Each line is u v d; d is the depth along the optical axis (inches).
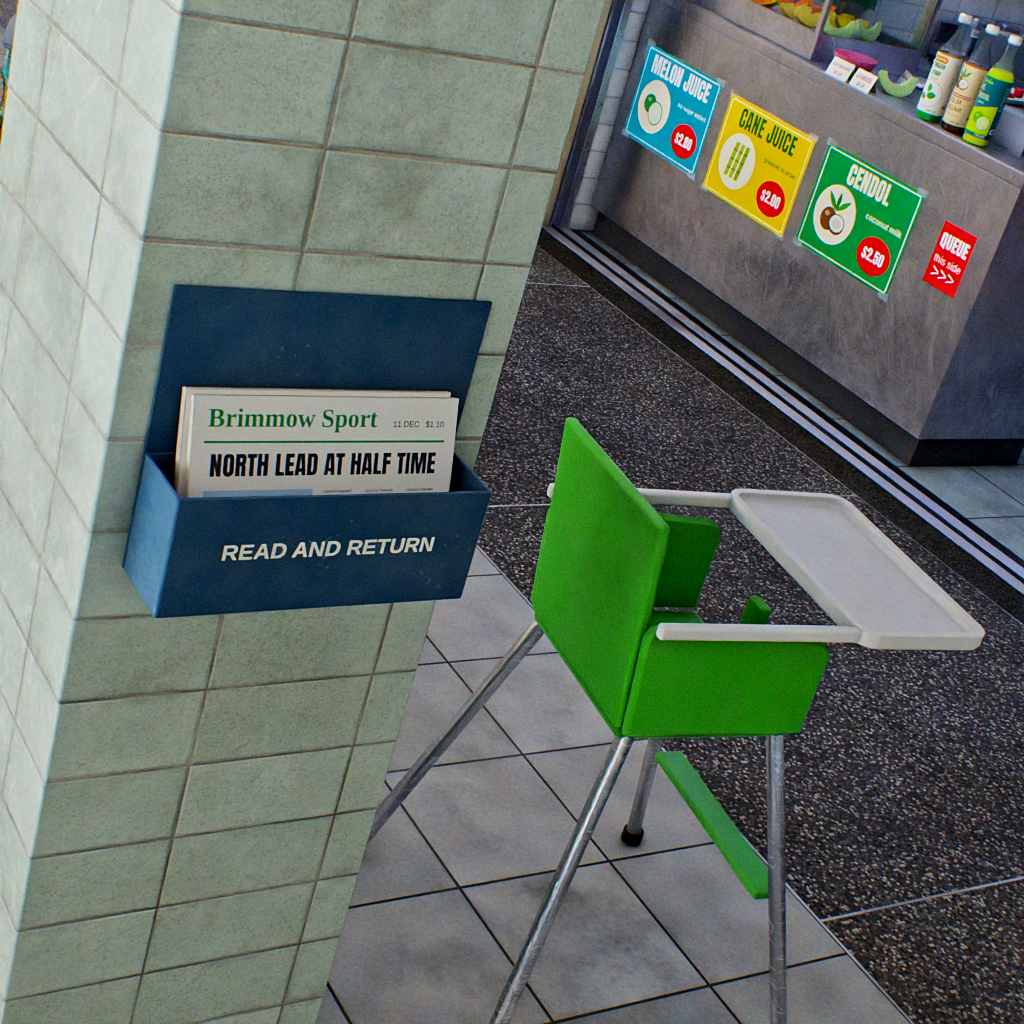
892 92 200.60
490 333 68.48
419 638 75.26
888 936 114.69
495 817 114.64
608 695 87.99
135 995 77.79
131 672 68.14
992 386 193.94
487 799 116.21
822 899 116.37
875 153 196.50
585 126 236.67
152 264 59.41
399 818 111.77
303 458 65.14
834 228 202.22
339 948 99.45
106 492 63.23
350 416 65.85
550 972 102.45
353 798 78.40
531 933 89.51
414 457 67.89
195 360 62.06
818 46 207.18
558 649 93.86
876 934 114.52
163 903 75.68
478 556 147.30
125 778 70.84
